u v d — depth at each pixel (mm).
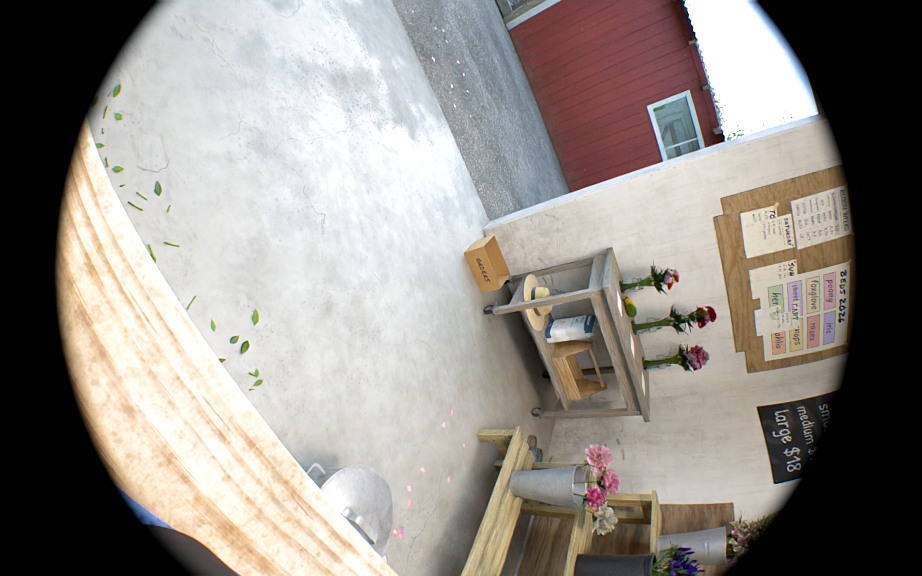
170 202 928
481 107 3097
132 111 862
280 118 1311
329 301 1328
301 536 207
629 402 2110
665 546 1434
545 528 2096
